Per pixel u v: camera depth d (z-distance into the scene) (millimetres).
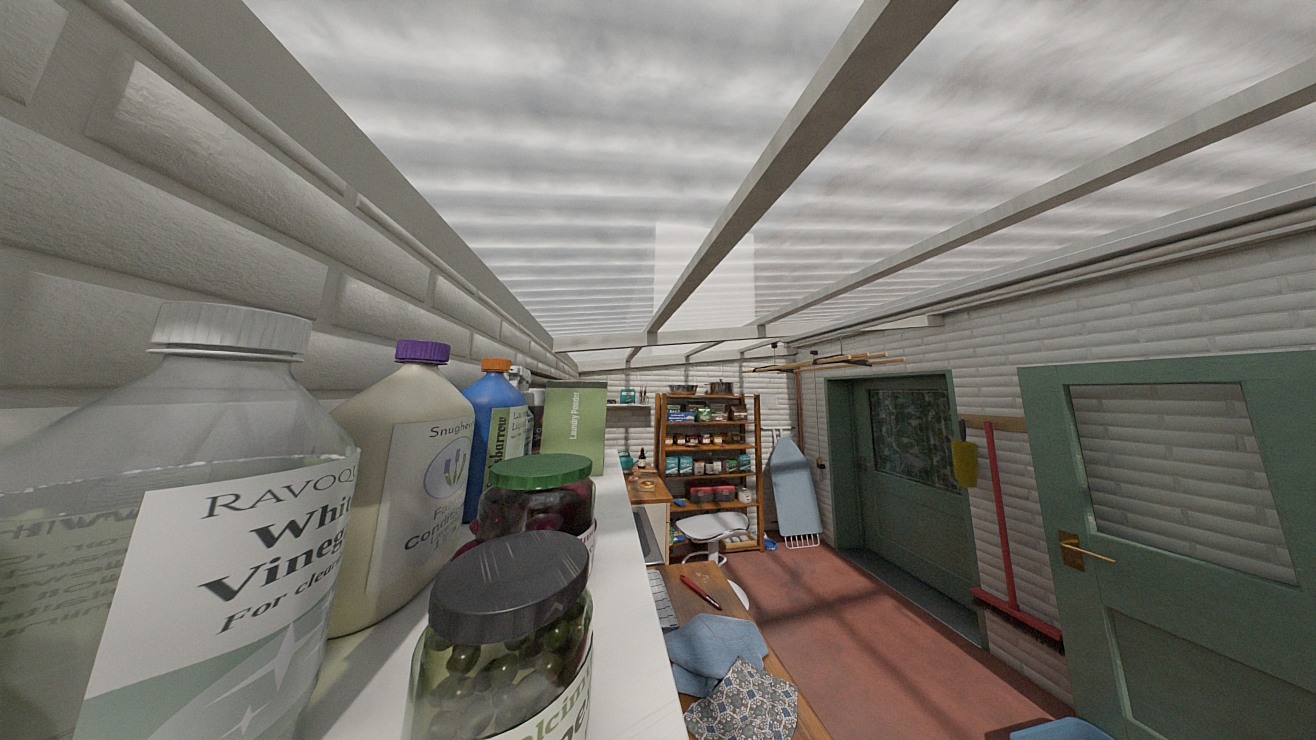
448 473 210
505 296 585
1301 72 296
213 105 145
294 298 185
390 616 170
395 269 271
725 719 508
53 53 103
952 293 697
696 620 712
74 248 108
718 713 517
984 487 1357
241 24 157
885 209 1928
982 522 1357
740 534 1556
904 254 684
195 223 139
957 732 999
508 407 327
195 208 139
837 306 2287
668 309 901
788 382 2707
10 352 98
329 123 208
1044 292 1205
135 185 121
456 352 390
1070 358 1128
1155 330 957
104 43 113
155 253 127
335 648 148
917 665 1245
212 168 144
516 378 470
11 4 95
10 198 96
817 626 1448
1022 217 512
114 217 116
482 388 327
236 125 154
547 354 1009
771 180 351
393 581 168
